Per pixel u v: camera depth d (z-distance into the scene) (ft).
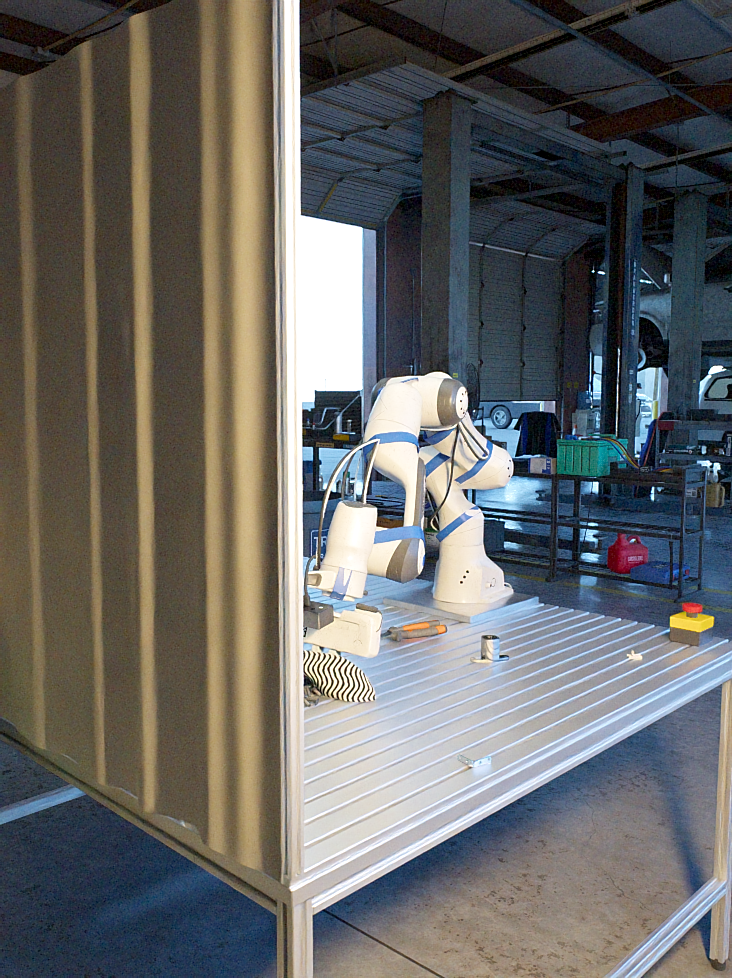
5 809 7.471
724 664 5.947
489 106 27.998
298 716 3.180
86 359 3.800
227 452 3.182
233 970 6.461
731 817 6.339
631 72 31.756
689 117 32.614
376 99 27.172
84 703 4.085
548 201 49.718
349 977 6.385
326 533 15.748
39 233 4.056
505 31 27.931
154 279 3.441
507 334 48.892
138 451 3.570
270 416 3.025
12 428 4.378
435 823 3.800
